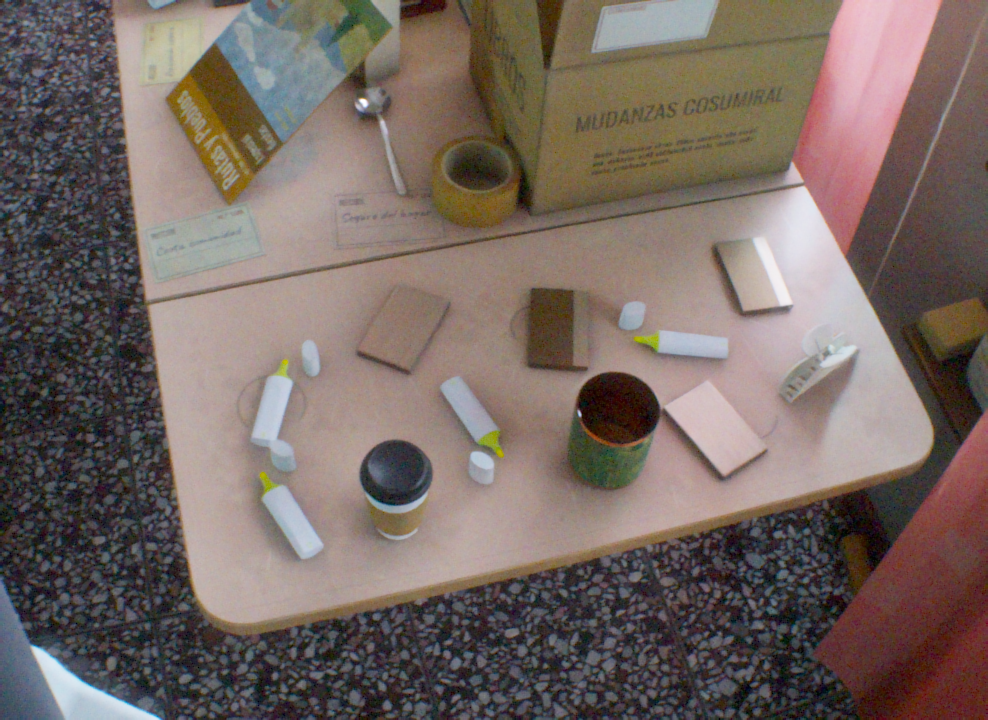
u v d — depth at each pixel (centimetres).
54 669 62.9
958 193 160.5
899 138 172.6
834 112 151.1
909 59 137.0
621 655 192.9
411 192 145.6
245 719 64.0
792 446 128.1
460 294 137.4
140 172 146.0
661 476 125.4
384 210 143.8
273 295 136.1
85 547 198.7
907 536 155.0
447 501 122.6
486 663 191.2
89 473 206.9
